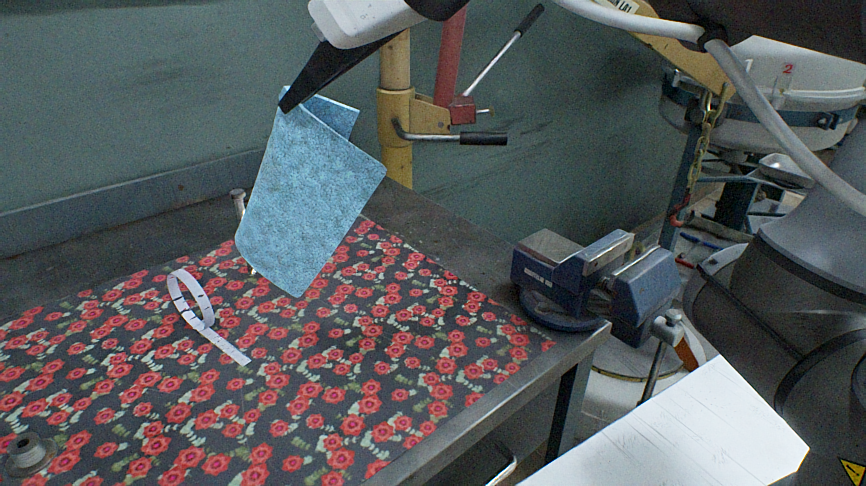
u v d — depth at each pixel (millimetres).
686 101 1494
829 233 357
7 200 809
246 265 802
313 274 471
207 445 530
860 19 163
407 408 573
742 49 1339
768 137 1393
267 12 953
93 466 508
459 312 714
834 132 1402
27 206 809
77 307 711
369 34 283
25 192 820
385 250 844
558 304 695
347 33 272
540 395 701
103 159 873
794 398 348
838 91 1322
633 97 1959
